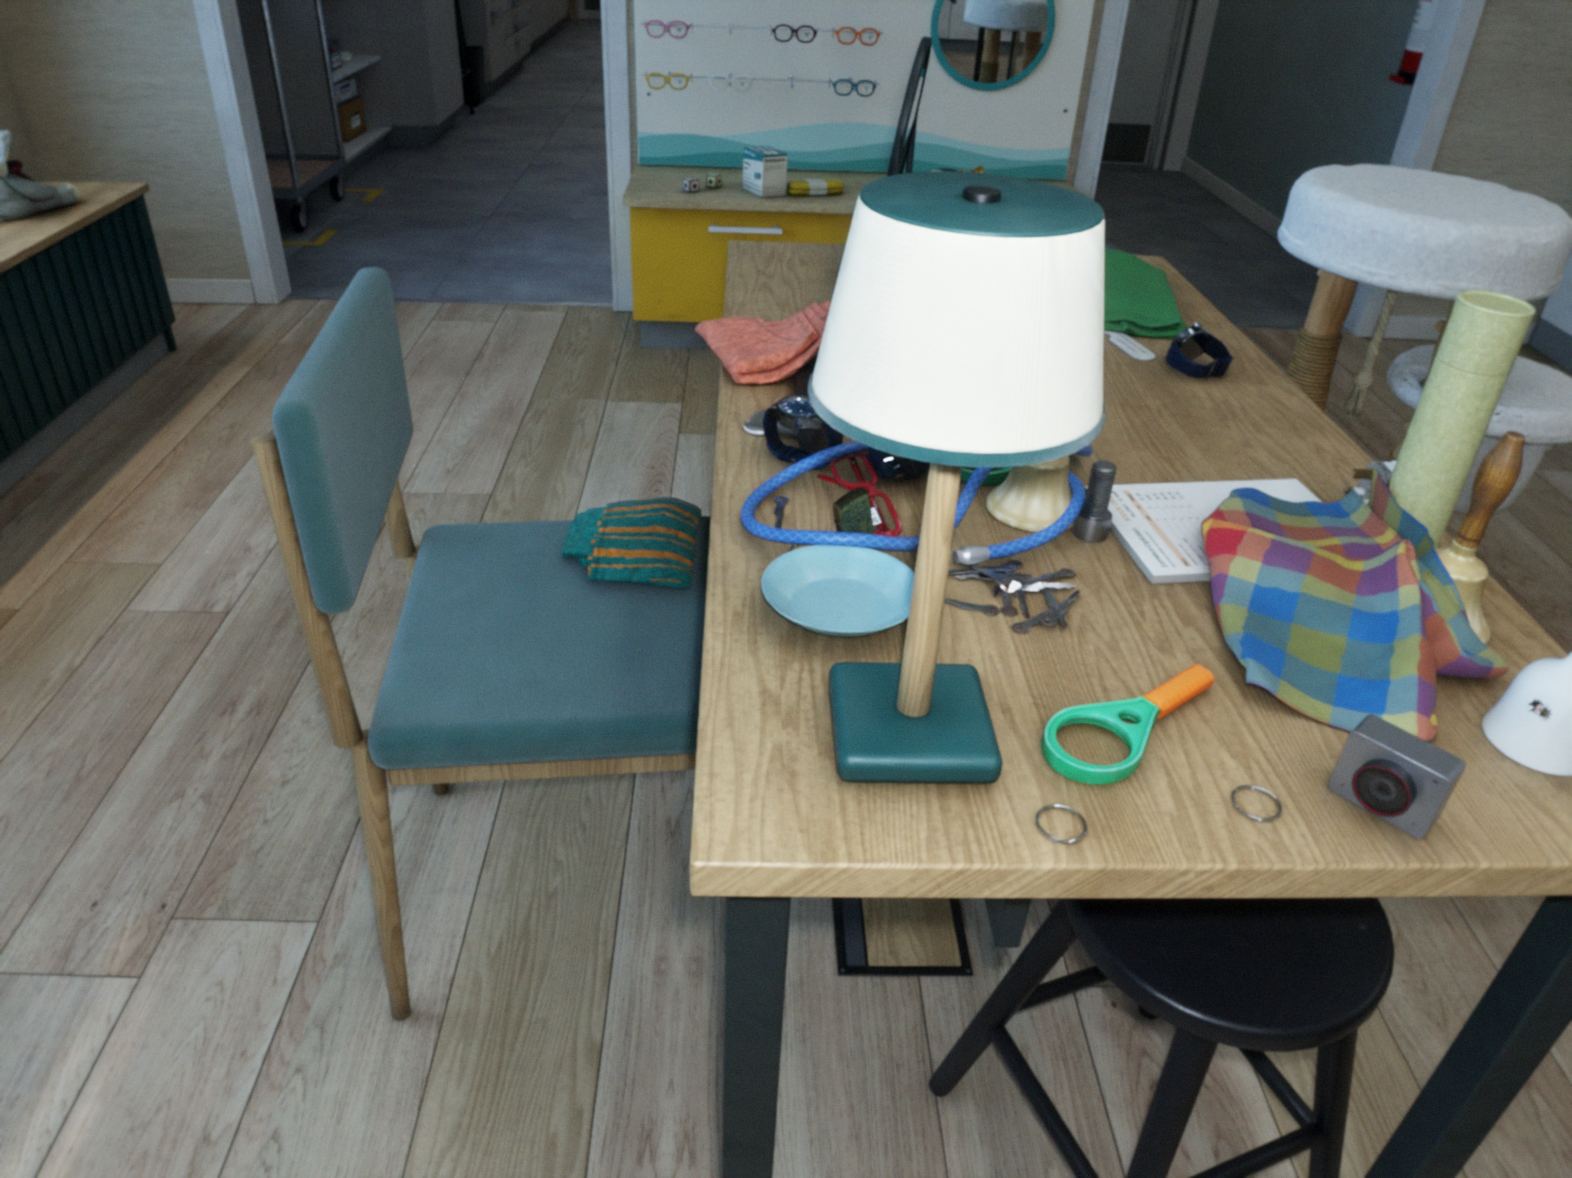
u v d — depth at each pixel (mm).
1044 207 507
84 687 1854
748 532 904
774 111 3146
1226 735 711
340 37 5068
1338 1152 1077
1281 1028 871
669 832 1633
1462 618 785
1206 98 5291
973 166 3242
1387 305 1846
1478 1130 838
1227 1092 1307
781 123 3165
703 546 1416
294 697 1856
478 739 1109
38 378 2458
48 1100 1234
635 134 3206
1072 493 928
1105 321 1354
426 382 2977
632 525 1392
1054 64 3088
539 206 4520
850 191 3050
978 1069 1324
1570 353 3413
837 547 851
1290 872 619
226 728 1784
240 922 1461
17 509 2341
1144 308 1367
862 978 1430
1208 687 744
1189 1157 1237
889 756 649
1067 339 497
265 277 3401
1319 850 628
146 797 1646
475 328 3328
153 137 3171
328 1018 1346
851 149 3208
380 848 1193
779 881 612
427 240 4075
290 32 4356
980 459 506
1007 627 804
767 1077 769
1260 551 843
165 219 3304
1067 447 519
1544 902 743
